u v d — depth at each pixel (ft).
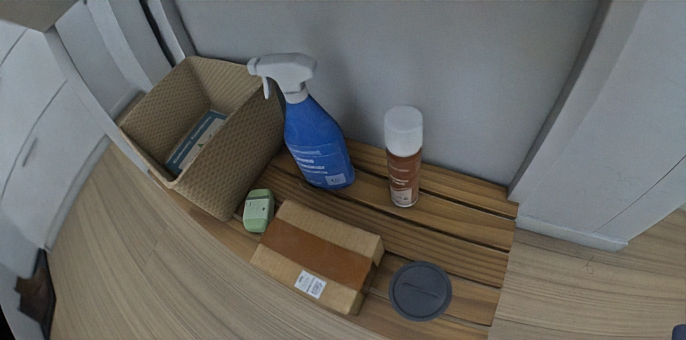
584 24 0.767
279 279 1.006
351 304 0.962
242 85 1.624
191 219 1.906
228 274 1.644
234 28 1.455
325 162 1.319
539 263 1.764
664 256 1.623
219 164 1.204
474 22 0.953
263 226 1.310
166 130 1.621
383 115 1.595
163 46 2.056
